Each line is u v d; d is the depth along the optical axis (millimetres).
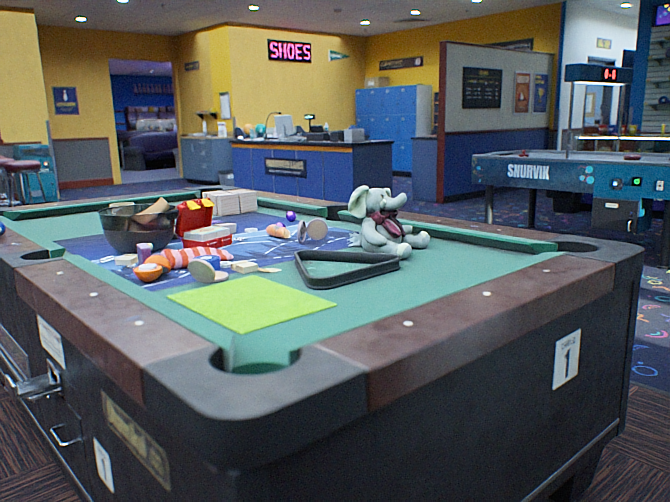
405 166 11074
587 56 9405
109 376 977
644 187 4167
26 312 1517
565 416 1366
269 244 1855
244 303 1251
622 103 5113
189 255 1586
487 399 1102
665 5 7615
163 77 22887
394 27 10882
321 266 1568
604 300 1414
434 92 10398
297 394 746
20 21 8309
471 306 1083
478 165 5223
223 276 1455
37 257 1641
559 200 6719
